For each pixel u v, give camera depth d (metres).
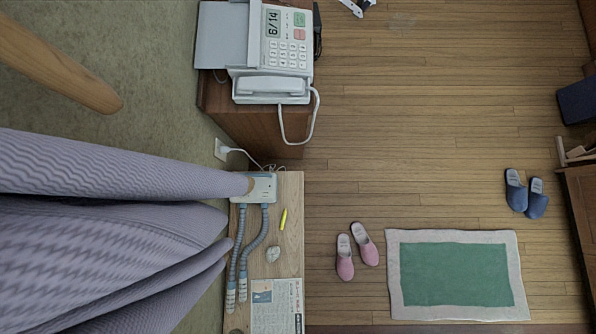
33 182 0.127
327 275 1.289
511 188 1.353
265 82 0.607
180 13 0.558
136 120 0.405
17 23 0.177
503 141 1.449
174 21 0.530
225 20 0.638
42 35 0.255
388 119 1.470
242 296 0.854
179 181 0.251
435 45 1.576
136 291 0.200
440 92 1.509
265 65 0.620
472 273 1.286
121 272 0.158
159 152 0.472
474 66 1.548
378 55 1.557
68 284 0.125
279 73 0.630
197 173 0.284
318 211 1.355
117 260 0.153
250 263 0.904
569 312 1.264
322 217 1.349
